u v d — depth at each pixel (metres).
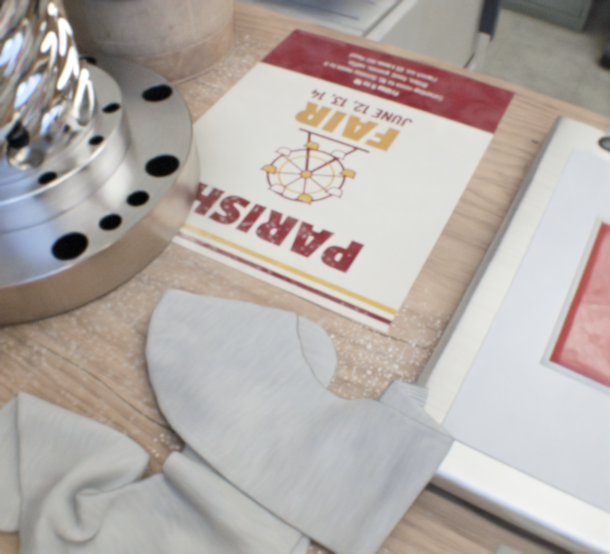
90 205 0.396
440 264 0.414
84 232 0.382
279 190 0.457
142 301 0.399
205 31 0.516
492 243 0.402
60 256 0.388
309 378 0.359
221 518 0.297
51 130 0.378
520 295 0.371
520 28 2.251
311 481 0.310
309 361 0.368
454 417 0.325
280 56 0.564
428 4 0.879
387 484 0.304
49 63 0.354
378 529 0.297
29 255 0.372
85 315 0.393
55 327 0.388
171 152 0.425
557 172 0.438
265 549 0.296
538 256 0.389
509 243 0.397
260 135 0.495
